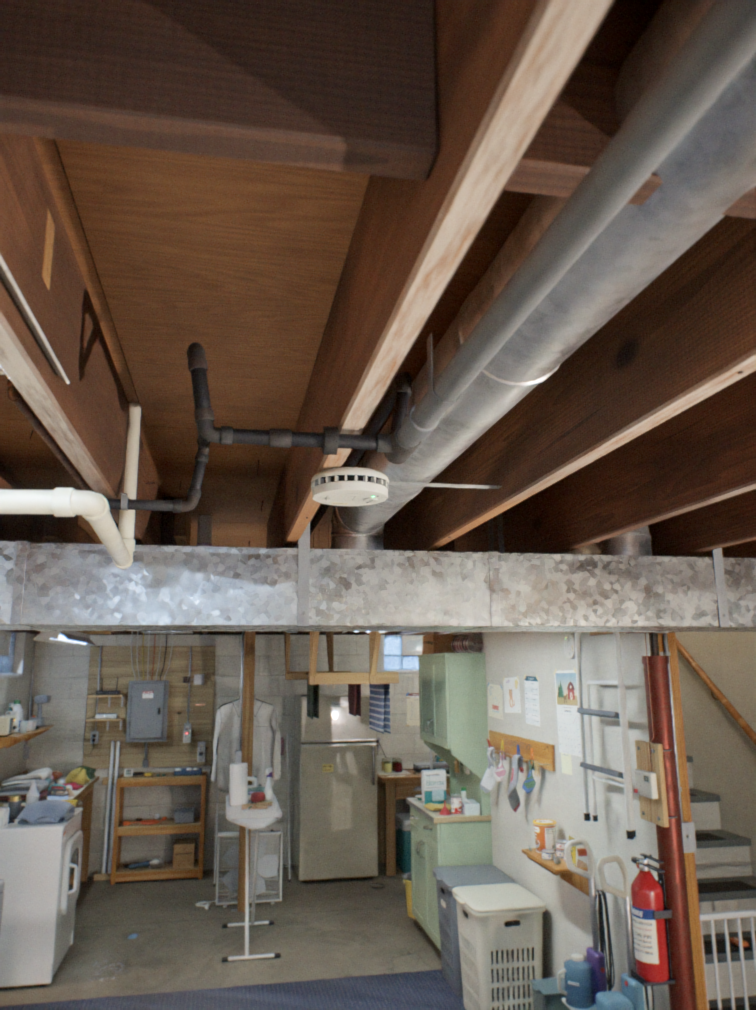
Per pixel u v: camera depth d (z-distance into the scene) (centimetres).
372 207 86.7
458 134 53.3
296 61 56.9
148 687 738.1
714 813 444.2
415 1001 438.1
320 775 695.7
